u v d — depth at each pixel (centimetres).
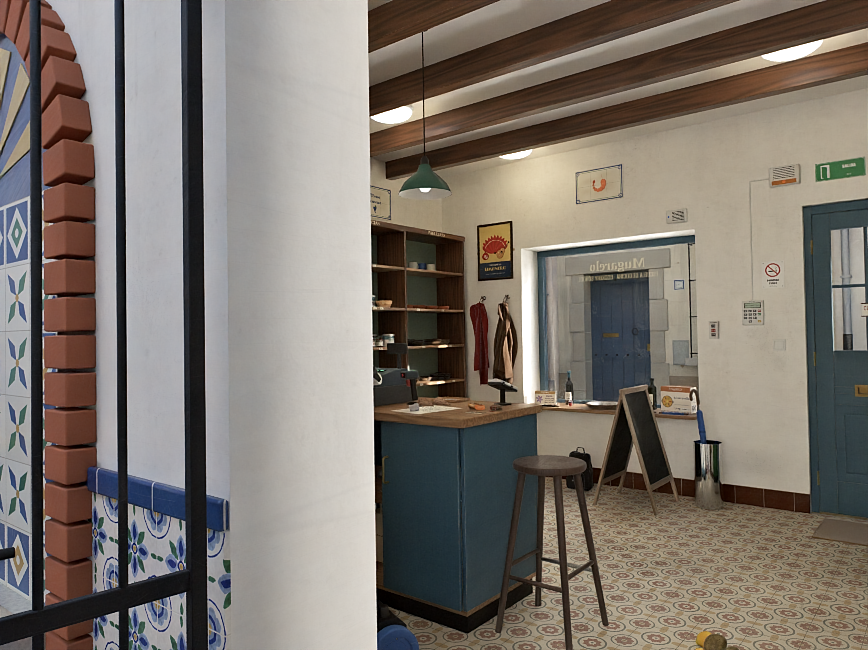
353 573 112.6
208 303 97.7
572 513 468.7
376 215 592.6
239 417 95.5
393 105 412.1
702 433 488.5
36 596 74.4
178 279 103.1
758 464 480.0
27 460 134.2
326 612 107.6
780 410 471.0
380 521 343.5
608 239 558.4
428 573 290.6
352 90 115.4
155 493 103.7
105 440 118.8
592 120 473.8
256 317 98.3
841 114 448.1
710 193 502.4
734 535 412.2
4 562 142.3
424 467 292.4
